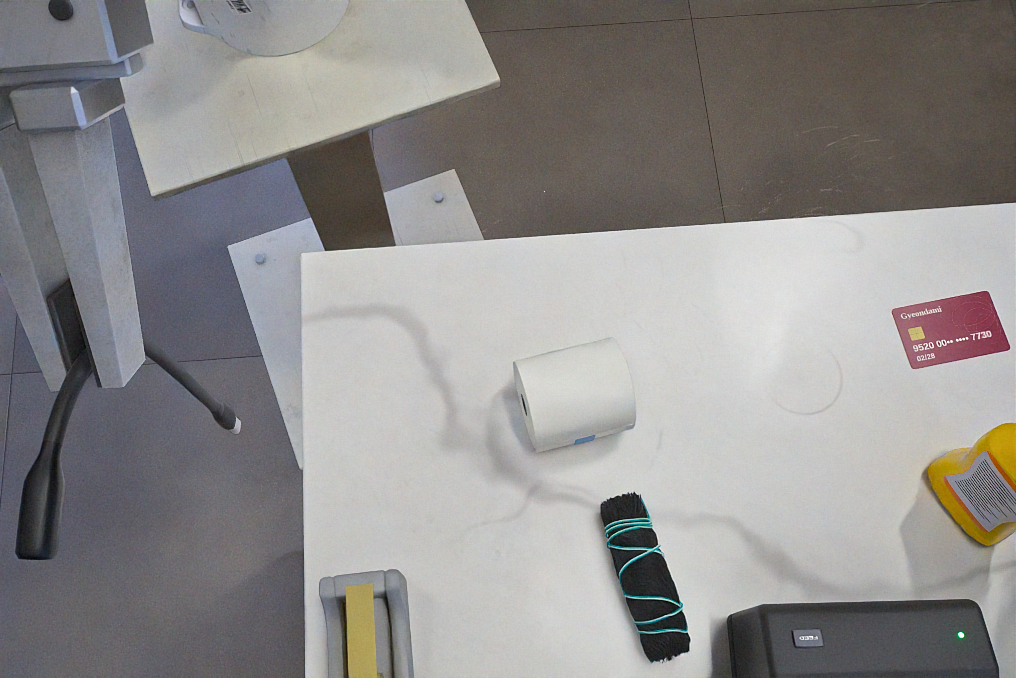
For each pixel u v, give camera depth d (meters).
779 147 1.920
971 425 0.795
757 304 0.828
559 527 0.767
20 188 0.297
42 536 0.286
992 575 0.756
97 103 0.286
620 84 1.965
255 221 1.864
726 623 0.744
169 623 1.627
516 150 1.915
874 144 1.923
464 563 0.757
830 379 0.807
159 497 1.694
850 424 0.794
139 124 0.918
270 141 0.913
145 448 1.722
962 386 0.805
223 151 0.909
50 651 1.612
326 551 0.760
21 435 1.728
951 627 0.630
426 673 0.732
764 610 0.639
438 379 0.805
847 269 0.838
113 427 1.734
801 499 0.775
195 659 1.609
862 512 0.772
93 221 0.295
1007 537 0.766
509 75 1.970
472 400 0.799
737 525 0.768
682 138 1.926
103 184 0.302
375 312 0.824
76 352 0.321
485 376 0.806
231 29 0.925
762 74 1.974
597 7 2.024
